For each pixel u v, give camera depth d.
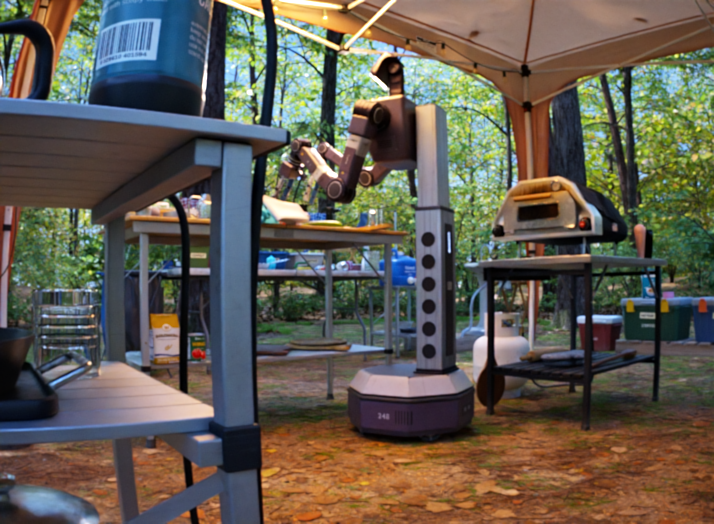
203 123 0.397
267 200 2.272
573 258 2.272
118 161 0.468
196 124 0.393
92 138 0.387
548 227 2.478
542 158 3.688
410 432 2.147
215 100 7.324
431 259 2.294
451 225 2.376
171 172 0.446
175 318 2.147
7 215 1.840
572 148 7.456
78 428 0.363
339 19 2.851
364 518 1.411
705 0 2.355
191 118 0.391
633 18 2.917
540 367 2.531
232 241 0.420
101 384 0.540
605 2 2.875
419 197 2.341
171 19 0.404
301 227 2.395
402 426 2.147
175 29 0.406
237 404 0.416
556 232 2.457
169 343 2.097
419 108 2.352
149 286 3.671
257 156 0.476
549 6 3.120
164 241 2.603
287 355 2.468
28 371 0.544
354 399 2.316
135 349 3.553
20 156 0.417
